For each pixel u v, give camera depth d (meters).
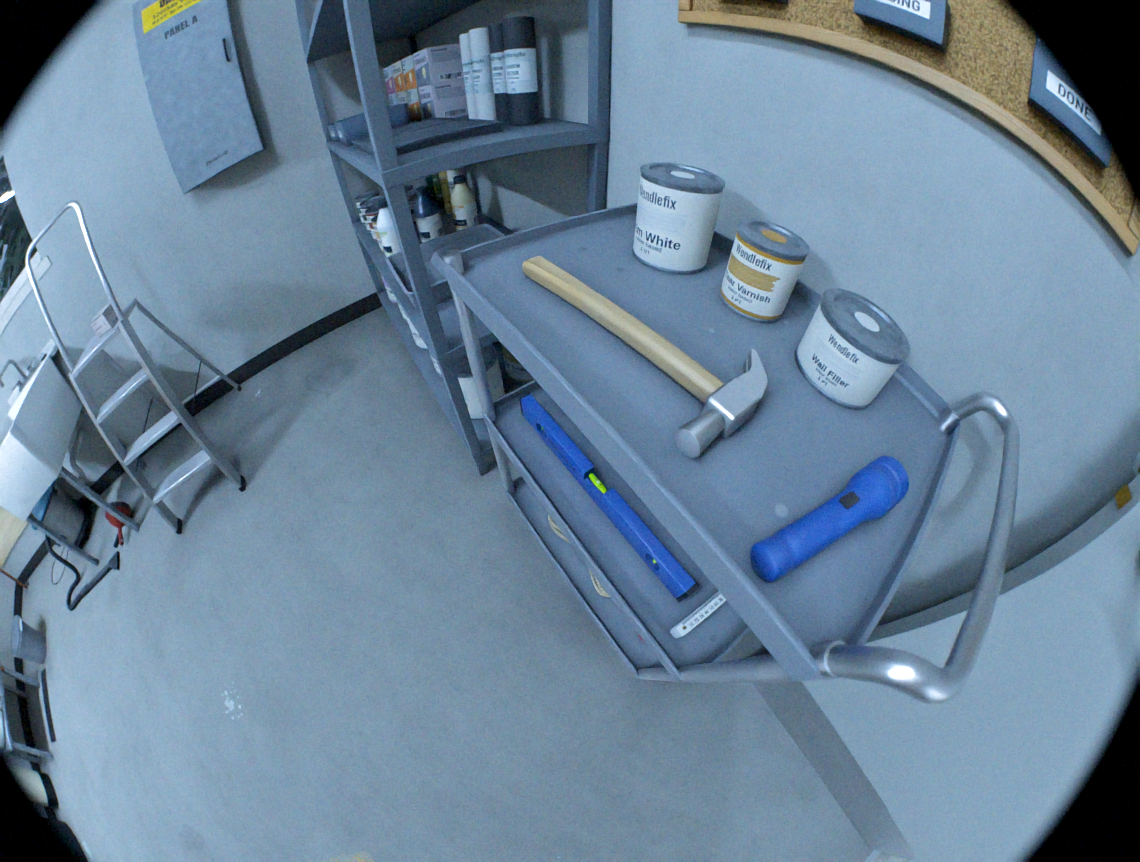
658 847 0.548
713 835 0.547
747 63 0.291
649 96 0.453
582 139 0.561
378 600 0.960
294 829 0.510
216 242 1.030
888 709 0.354
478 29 0.486
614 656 0.869
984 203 0.155
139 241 0.752
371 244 1.157
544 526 0.931
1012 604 0.160
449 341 0.792
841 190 0.314
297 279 1.410
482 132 0.549
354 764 0.677
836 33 0.159
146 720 0.571
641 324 0.347
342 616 0.926
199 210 0.884
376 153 0.412
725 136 0.404
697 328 0.383
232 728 0.667
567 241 0.507
